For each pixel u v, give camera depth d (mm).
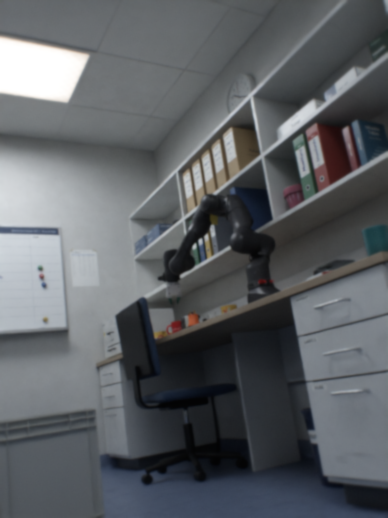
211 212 2625
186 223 3430
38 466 1792
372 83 2114
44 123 3941
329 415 1691
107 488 2756
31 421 1818
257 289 2363
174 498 2223
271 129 2732
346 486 1718
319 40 2364
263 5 3037
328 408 1695
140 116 4032
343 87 2250
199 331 2535
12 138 4041
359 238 2490
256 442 2685
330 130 2352
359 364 1577
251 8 3048
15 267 3752
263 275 2395
